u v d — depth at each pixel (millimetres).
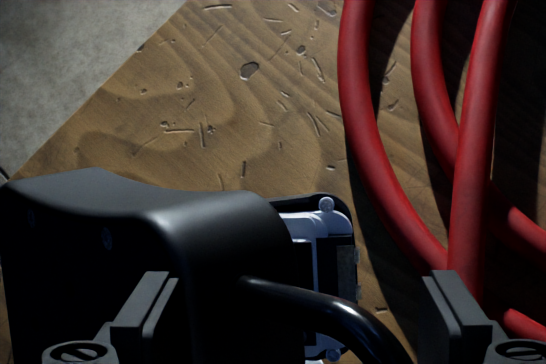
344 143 413
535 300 362
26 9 1654
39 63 1594
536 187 381
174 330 172
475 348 143
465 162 362
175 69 453
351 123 400
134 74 459
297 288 176
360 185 403
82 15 1611
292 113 426
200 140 433
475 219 351
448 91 409
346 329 161
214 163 426
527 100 397
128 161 439
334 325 163
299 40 441
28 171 453
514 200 381
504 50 390
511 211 365
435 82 396
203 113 439
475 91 376
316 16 444
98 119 454
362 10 421
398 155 404
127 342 144
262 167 419
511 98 400
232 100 437
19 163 1519
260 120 429
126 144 443
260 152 422
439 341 155
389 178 385
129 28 1569
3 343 418
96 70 1552
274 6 453
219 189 420
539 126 391
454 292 162
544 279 365
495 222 366
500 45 387
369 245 391
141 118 447
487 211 358
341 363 374
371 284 384
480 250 348
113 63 1549
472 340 143
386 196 381
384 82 420
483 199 356
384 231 391
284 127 424
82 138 452
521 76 403
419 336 181
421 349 178
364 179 390
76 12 1617
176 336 174
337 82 426
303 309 170
